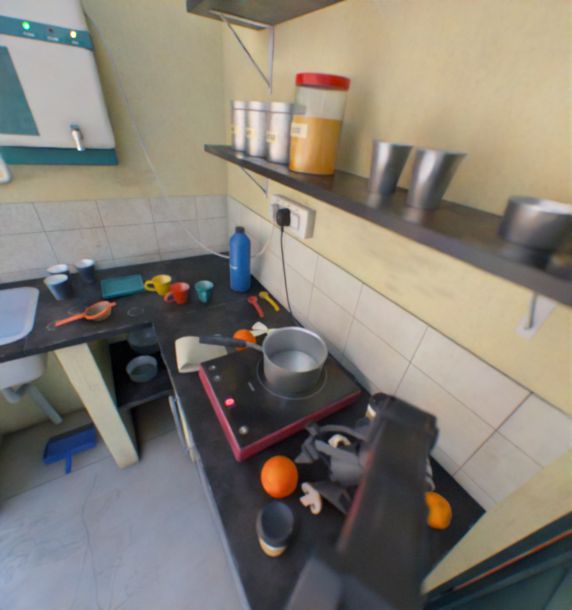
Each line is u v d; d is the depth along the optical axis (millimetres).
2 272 1091
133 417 1610
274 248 1092
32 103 781
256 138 759
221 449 640
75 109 830
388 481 232
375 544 183
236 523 527
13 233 1045
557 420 437
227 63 1071
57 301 1042
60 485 1299
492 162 435
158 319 1009
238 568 475
